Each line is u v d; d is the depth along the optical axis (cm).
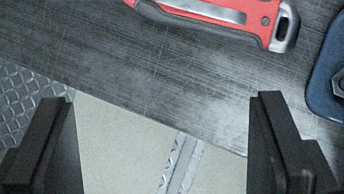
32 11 34.4
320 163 11.5
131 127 130.4
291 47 29.2
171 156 129.1
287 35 28.8
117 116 130.8
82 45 33.8
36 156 10.5
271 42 29.1
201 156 127.3
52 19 34.1
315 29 30.2
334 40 28.3
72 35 33.9
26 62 35.0
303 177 9.6
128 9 32.8
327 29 28.7
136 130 130.1
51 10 34.0
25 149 10.8
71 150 12.8
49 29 34.2
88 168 134.7
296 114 31.2
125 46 33.1
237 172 125.5
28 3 34.4
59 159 11.4
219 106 32.2
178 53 32.4
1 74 137.4
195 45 32.1
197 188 128.4
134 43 33.0
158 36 32.6
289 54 30.8
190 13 29.7
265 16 29.0
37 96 135.7
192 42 32.1
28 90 136.1
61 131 11.7
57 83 133.8
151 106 33.3
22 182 9.7
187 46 32.2
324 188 10.6
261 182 11.6
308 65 30.6
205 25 29.7
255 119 12.3
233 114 32.1
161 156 129.5
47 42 34.4
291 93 31.1
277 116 11.8
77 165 13.5
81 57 34.0
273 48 29.3
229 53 31.7
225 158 125.7
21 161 10.3
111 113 131.1
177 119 33.0
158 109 33.2
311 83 29.0
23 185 9.7
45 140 11.1
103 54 33.6
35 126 11.7
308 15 30.2
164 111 33.1
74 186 13.0
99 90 34.0
